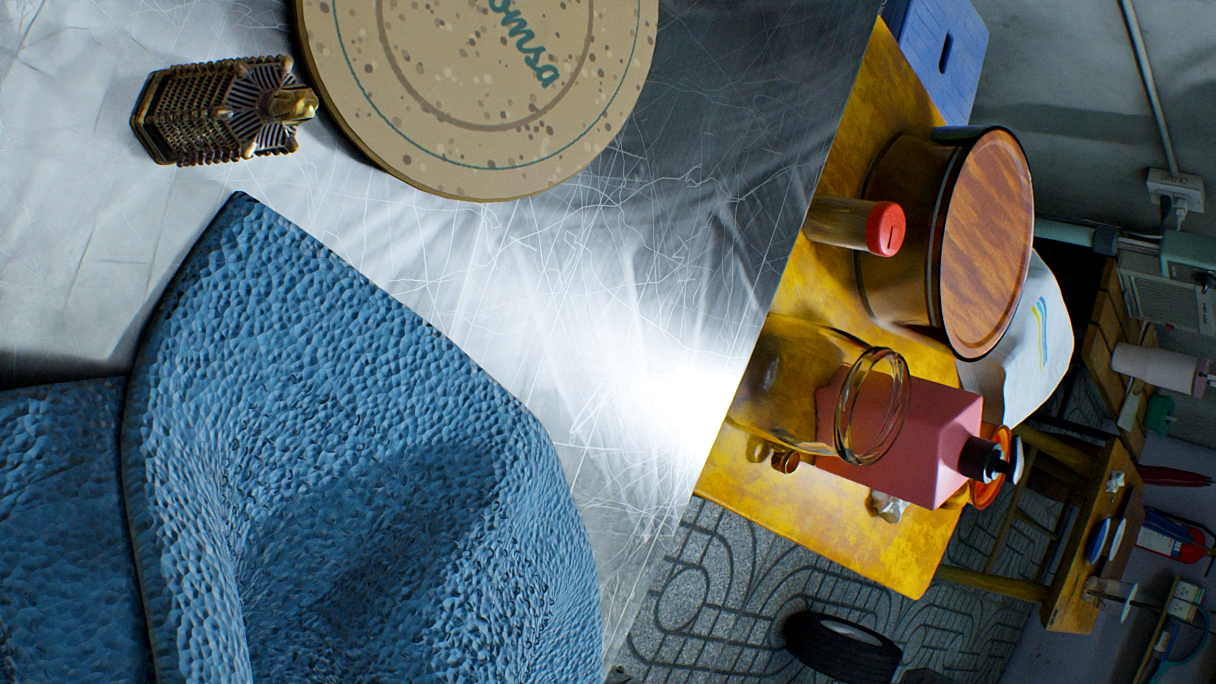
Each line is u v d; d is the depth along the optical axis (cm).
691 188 23.0
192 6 13.9
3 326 12.9
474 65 17.2
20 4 11.8
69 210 13.3
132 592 12.5
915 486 65.9
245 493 15.9
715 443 64.7
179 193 14.6
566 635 22.9
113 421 13.5
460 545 18.1
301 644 17.4
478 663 17.6
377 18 15.6
